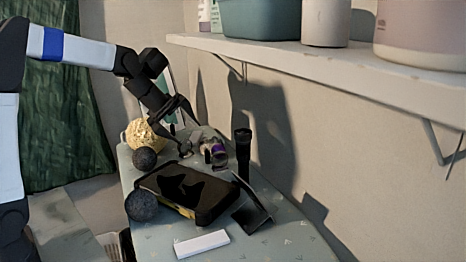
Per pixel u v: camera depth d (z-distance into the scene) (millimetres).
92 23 974
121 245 1238
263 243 479
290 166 624
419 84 136
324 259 436
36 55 402
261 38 328
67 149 1026
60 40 431
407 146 339
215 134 938
